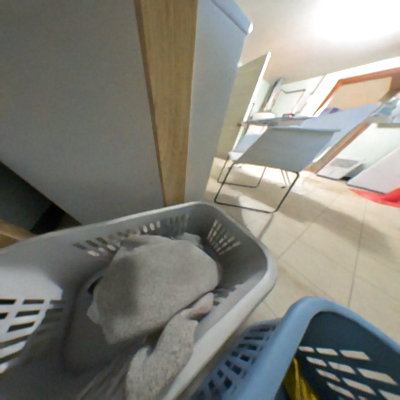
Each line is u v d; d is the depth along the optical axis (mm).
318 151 483
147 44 162
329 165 2048
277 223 708
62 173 309
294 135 448
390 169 1481
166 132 257
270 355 134
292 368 235
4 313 262
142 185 464
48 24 174
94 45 204
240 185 1230
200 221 478
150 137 354
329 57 1604
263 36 1417
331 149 2742
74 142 279
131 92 267
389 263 530
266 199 1005
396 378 150
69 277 297
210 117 405
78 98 236
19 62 183
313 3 1041
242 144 929
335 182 1921
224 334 143
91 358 229
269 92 2636
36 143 250
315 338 220
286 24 1246
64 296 280
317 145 465
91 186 369
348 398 195
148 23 151
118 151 338
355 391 186
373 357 164
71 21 181
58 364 214
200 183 648
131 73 248
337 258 521
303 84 2221
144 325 148
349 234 691
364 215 942
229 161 2627
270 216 770
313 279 424
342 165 1923
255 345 203
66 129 258
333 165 2007
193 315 168
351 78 1775
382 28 1169
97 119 271
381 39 1277
